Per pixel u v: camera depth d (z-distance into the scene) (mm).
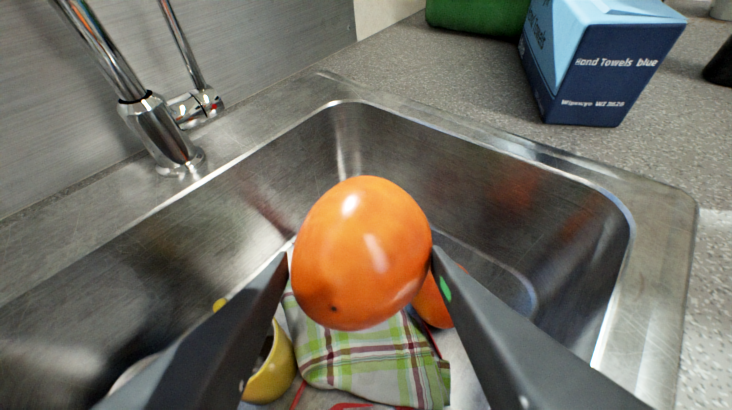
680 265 225
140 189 318
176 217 316
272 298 118
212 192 337
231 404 80
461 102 405
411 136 400
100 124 328
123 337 325
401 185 472
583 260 310
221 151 356
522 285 403
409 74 470
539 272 383
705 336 195
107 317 304
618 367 184
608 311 209
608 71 302
